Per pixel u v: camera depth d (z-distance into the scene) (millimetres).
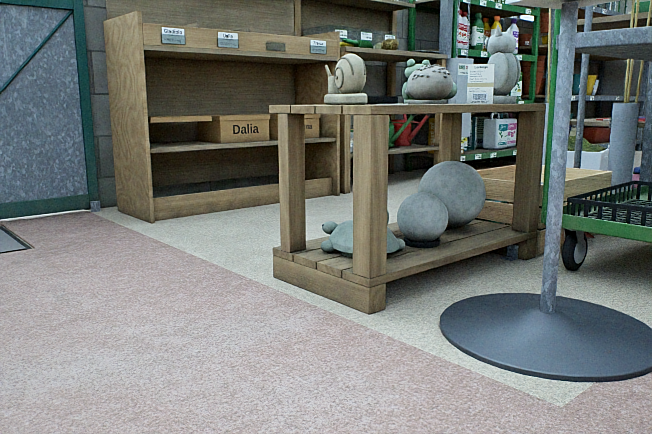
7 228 2350
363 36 3358
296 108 1475
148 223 2422
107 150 2762
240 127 2728
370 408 951
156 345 1202
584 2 1144
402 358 1137
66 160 2601
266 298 1489
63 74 2539
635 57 1837
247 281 1631
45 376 1066
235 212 2656
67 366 1107
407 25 4011
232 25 2939
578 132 2337
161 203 2475
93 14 2627
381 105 1292
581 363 1073
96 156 2732
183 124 2841
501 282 1611
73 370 1090
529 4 1168
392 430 887
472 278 1649
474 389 1012
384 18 3821
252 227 2336
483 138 4399
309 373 1076
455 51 3756
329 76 1561
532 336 1177
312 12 3420
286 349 1181
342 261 1499
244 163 3111
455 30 3725
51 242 2098
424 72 1506
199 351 1173
